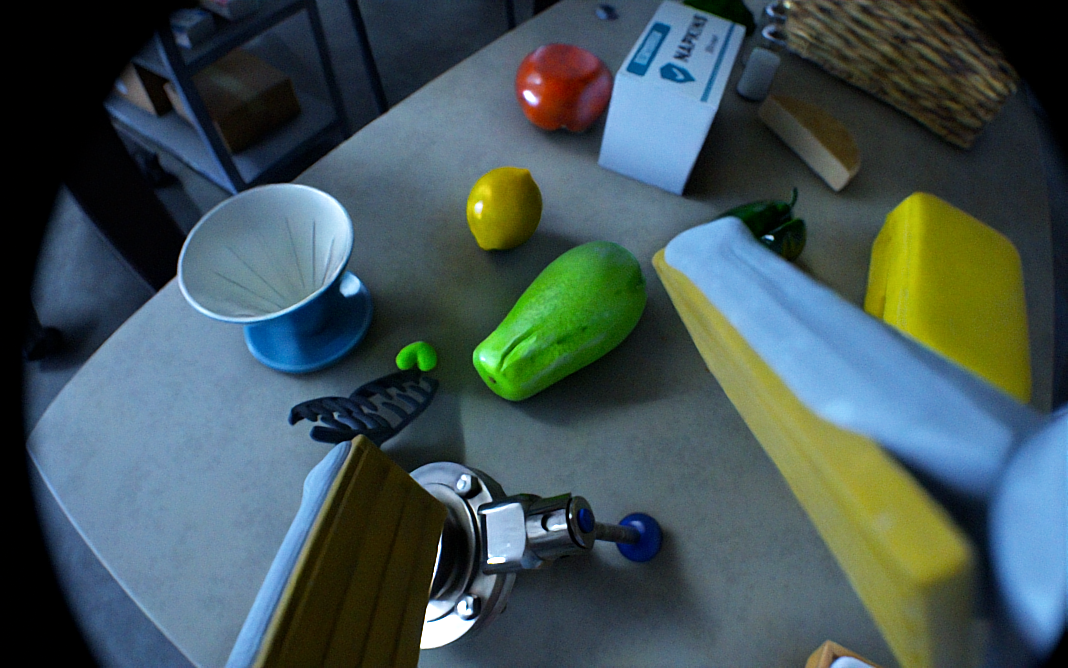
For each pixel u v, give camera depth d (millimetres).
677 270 63
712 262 57
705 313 52
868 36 552
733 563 329
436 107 488
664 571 321
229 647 268
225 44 941
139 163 1235
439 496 265
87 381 322
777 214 393
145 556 281
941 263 379
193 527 294
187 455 312
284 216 321
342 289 374
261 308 322
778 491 355
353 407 286
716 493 349
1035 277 508
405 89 1601
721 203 476
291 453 323
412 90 1602
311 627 57
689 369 390
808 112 522
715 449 363
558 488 336
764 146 527
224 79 1231
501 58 539
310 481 79
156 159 1298
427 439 340
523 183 362
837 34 575
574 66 445
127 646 823
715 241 61
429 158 455
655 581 318
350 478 77
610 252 333
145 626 849
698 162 499
